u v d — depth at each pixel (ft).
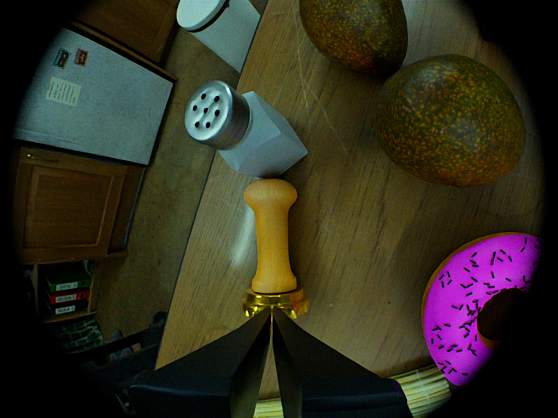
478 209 0.482
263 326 0.324
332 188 0.643
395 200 0.568
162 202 4.642
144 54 4.518
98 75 3.445
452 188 0.512
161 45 4.744
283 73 0.752
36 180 3.192
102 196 4.232
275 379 0.663
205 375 0.190
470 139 0.320
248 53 0.832
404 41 0.497
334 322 0.605
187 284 0.859
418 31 0.569
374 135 0.605
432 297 0.433
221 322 0.773
